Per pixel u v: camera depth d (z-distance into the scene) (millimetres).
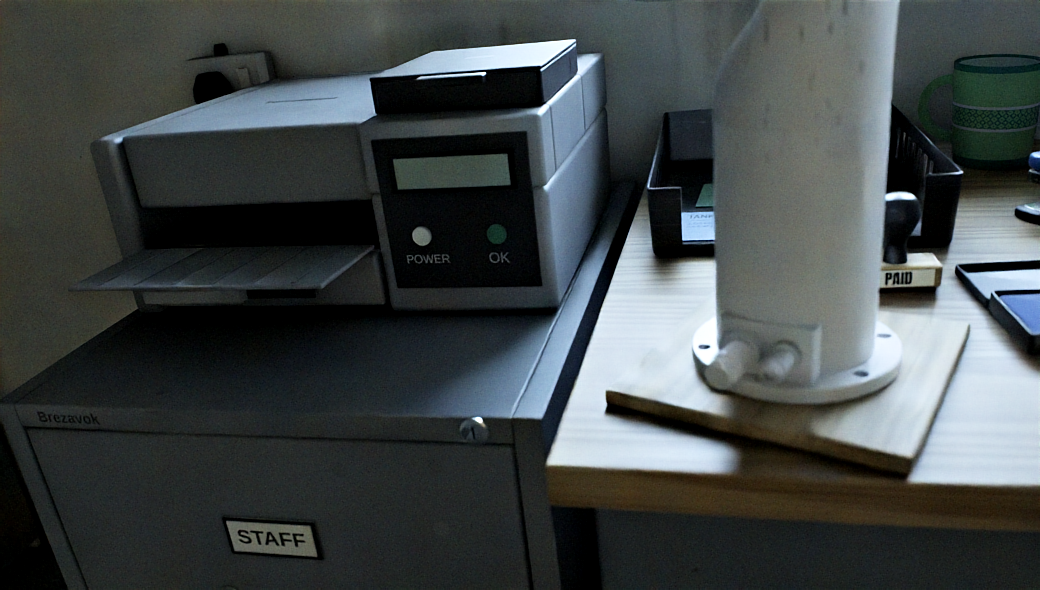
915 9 992
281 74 1205
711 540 497
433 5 1117
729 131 468
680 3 1048
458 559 652
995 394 496
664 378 532
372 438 623
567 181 775
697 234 795
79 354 776
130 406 667
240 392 670
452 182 706
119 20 1227
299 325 785
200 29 1205
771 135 448
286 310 823
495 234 714
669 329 623
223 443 658
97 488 711
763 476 448
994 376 515
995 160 894
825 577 490
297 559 691
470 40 1125
